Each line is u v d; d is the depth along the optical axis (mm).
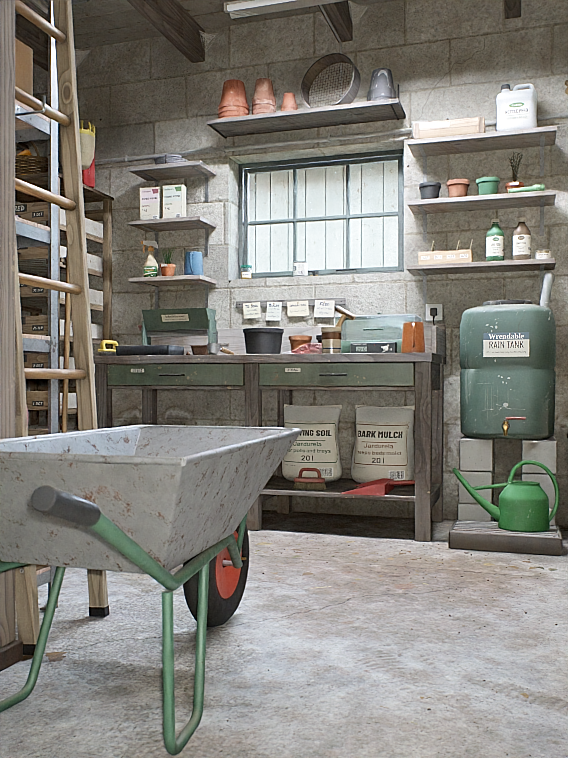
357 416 3776
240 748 1458
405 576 2750
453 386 3862
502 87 3647
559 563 2951
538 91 3730
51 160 2329
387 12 3959
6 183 1872
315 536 3461
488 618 2263
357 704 1658
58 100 2304
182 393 4331
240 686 1755
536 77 3733
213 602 2067
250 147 4173
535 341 3361
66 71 2293
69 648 2003
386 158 4119
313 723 1565
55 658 1928
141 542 1431
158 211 4205
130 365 3786
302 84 4006
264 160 4309
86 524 1046
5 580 1873
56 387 2357
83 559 1498
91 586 2274
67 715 1601
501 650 1993
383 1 3957
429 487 3333
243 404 4216
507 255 3778
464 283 3843
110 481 1380
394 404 3956
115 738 1498
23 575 1951
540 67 3727
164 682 1401
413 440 3711
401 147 4067
